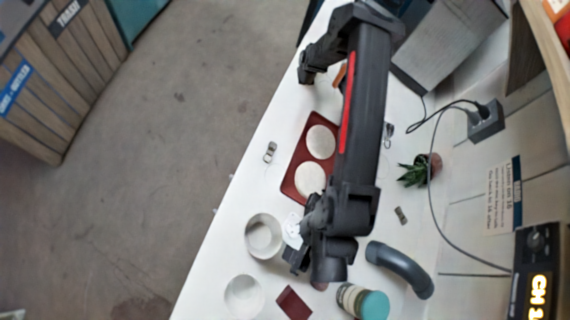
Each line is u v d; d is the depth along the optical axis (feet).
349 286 1.661
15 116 2.299
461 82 2.342
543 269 0.473
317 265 1.054
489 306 1.030
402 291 1.861
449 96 2.427
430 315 1.497
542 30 0.607
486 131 1.620
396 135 2.382
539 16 0.629
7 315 1.999
